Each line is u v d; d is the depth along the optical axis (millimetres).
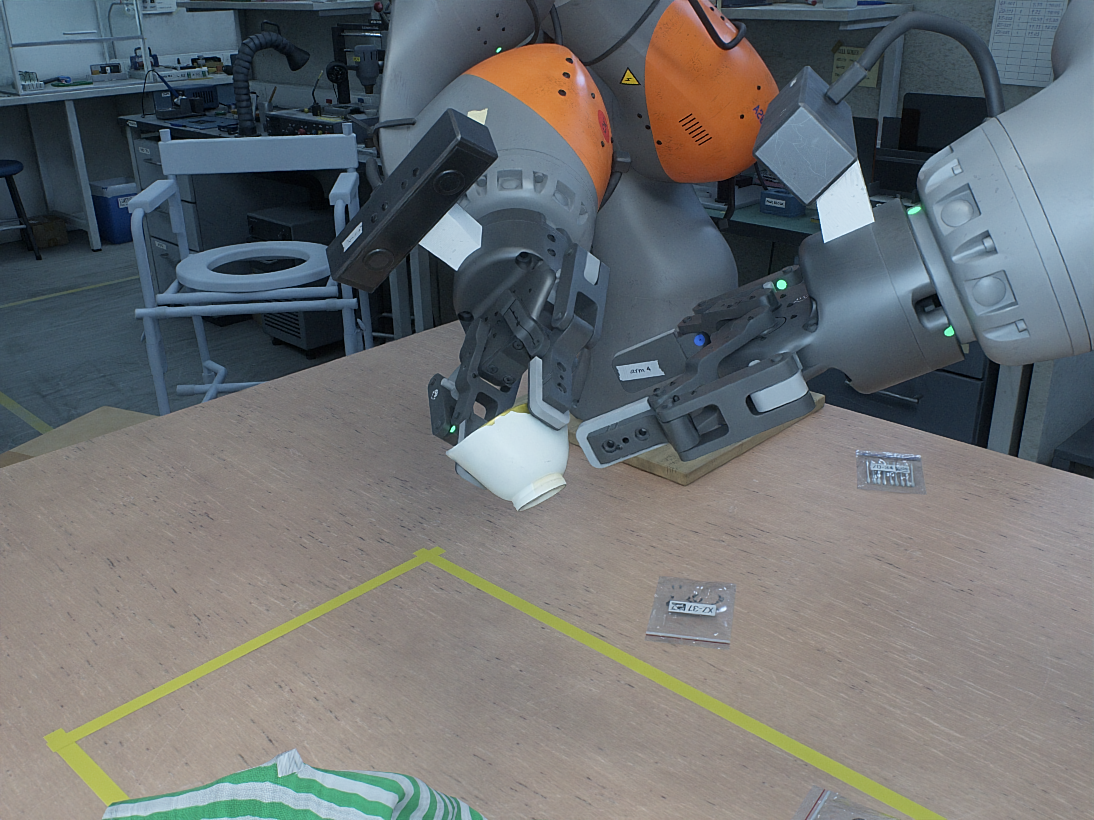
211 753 761
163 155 2808
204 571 992
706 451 428
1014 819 685
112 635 900
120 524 1081
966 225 399
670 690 814
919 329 422
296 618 916
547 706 800
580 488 1130
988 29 2260
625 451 457
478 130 576
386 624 905
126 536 1058
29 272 4975
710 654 855
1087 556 979
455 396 619
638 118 1080
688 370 455
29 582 982
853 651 854
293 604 937
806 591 936
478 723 784
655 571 973
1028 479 1124
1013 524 1037
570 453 1211
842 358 435
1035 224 386
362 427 1294
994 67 446
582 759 746
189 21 5932
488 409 596
